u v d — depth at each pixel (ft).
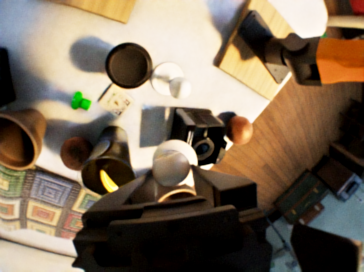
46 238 1.527
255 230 0.171
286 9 0.921
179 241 0.166
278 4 0.890
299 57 0.651
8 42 0.572
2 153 0.650
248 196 0.231
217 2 0.819
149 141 1.227
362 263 3.836
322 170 6.812
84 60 0.803
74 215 1.335
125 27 0.781
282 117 4.478
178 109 1.086
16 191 0.929
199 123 0.956
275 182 6.611
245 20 0.845
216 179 0.284
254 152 4.909
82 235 0.171
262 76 1.136
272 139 4.868
